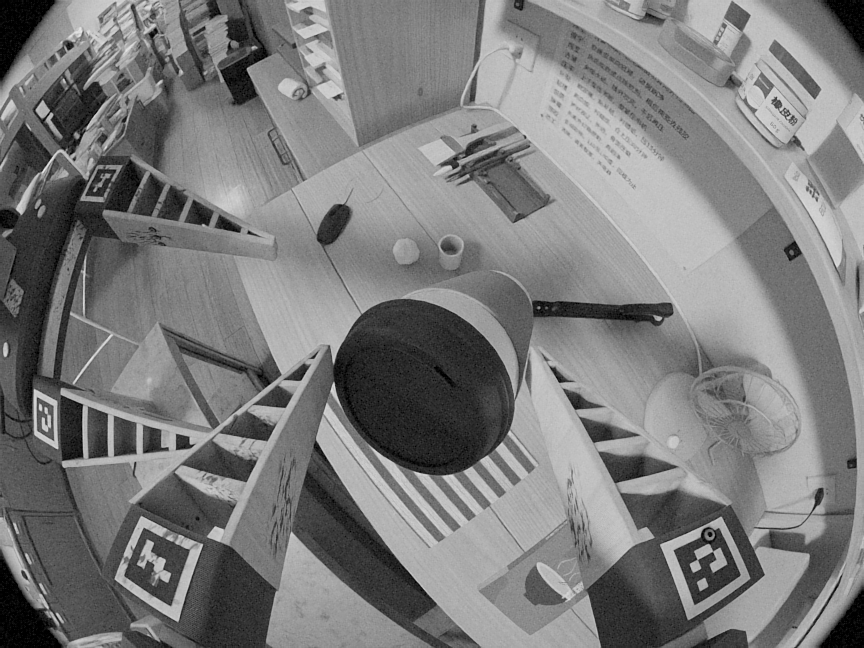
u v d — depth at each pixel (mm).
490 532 424
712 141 291
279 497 63
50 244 56
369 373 108
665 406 451
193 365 1224
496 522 429
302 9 422
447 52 536
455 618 375
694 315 502
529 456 455
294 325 512
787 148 143
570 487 73
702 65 142
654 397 463
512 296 146
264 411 77
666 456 62
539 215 579
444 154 578
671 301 535
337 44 404
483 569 404
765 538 371
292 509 69
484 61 588
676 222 439
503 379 99
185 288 1333
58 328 66
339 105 597
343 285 533
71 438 57
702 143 309
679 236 448
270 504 58
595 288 539
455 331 97
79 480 942
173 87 2026
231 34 1777
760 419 279
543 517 430
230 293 1326
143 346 619
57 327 65
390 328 95
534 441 465
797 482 301
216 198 1492
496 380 97
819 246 109
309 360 102
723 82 147
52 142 685
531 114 596
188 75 1789
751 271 339
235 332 1274
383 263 545
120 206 85
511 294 147
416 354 92
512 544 417
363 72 490
